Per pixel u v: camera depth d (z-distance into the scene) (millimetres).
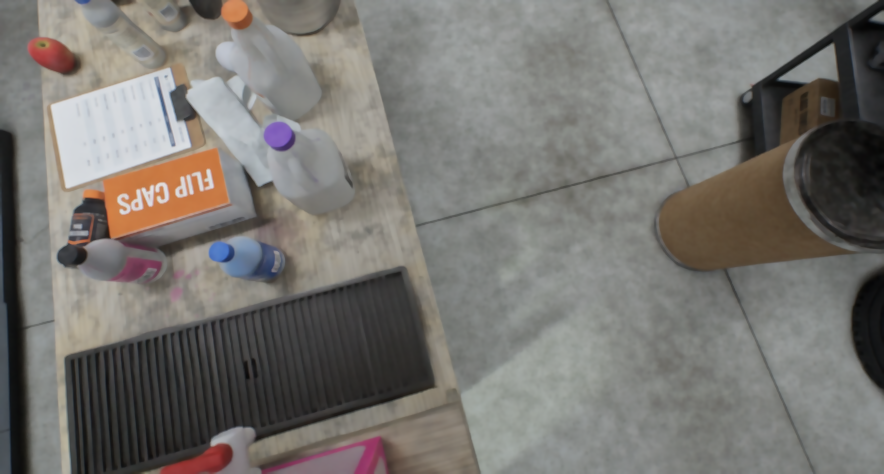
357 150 762
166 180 640
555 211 1670
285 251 716
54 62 752
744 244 1251
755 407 1499
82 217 674
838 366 1535
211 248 550
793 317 1576
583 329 1560
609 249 1634
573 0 1913
